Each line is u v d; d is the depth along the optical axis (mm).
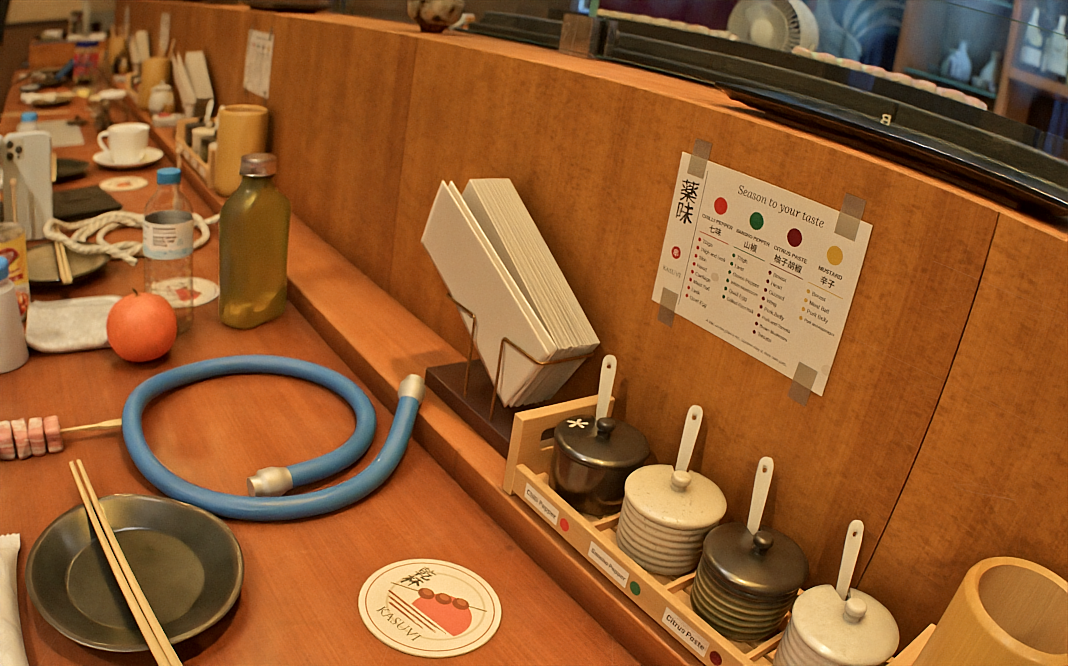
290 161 1120
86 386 652
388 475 602
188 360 734
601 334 607
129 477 548
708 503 485
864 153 423
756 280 478
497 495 580
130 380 678
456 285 653
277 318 856
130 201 1184
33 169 921
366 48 875
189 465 580
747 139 468
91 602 411
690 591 468
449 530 569
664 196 534
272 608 460
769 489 490
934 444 388
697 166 504
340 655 436
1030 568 326
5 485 497
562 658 465
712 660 422
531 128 643
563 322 587
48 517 481
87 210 1058
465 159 730
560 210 627
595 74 580
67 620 383
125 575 423
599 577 502
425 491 609
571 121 601
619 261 580
